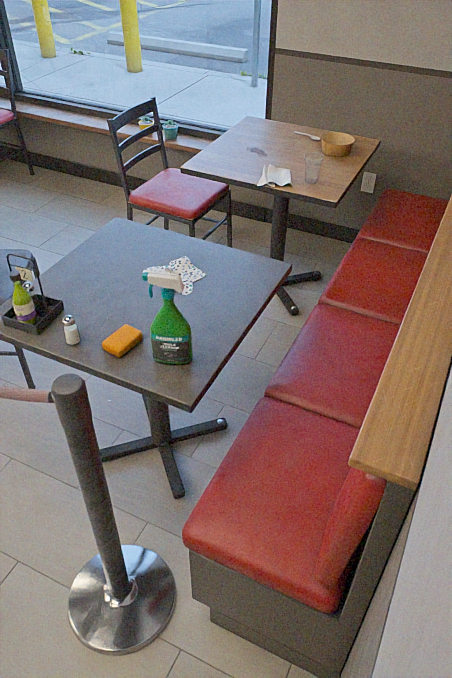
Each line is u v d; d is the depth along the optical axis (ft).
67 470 6.877
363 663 2.868
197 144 10.827
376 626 2.812
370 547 3.541
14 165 13.488
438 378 3.558
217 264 5.979
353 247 8.045
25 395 3.917
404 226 8.461
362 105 9.311
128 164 9.104
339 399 5.776
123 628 5.376
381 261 7.727
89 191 12.505
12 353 7.474
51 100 12.240
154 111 9.385
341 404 5.730
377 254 7.861
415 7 8.158
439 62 8.442
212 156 8.098
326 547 3.880
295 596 4.415
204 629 5.489
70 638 5.413
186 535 4.670
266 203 11.273
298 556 4.481
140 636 5.350
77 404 3.631
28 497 6.587
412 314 4.050
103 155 12.393
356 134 9.644
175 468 6.775
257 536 4.607
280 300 9.536
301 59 9.302
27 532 6.249
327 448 5.288
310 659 5.006
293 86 9.628
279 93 9.809
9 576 5.870
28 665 5.230
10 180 12.876
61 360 4.897
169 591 5.681
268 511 4.775
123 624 5.396
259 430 5.458
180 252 6.150
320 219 10.948
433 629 1.241
